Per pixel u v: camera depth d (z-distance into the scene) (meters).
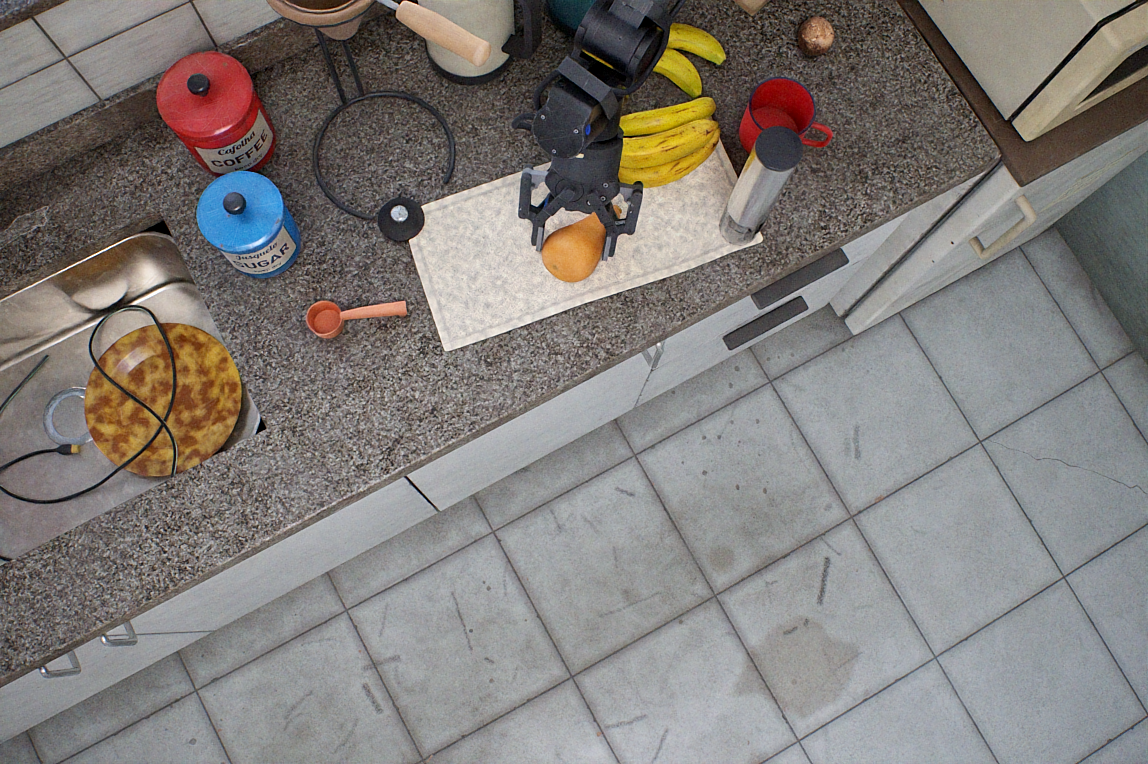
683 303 1.281
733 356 2.182
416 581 2.048
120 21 1.129
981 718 2.035
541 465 2.111
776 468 2.132
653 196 1.307
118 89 1.232
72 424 1.387
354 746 1.971
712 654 2.041
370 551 2.057
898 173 1.334
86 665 1.556
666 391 2.158
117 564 1.179
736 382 2.169
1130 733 2.039
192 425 1.390
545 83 1.045
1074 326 2.232
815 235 1.309
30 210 1.271
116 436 1.374
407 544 2.063
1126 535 2.132
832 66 1.365
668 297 1.282
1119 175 2.015
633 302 1.278
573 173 1.133
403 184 1.300
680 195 1.309
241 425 1.397
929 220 1.651
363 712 1.987
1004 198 1.440
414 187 1.300
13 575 1.170
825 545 2.100
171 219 1.276
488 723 1.993
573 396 1.575
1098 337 2.229
